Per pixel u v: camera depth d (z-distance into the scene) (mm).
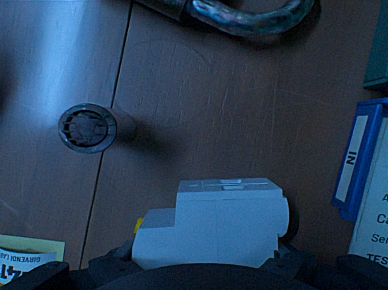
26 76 183
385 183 164
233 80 180
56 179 186
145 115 183
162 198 186
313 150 182
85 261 189
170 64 181
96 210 187
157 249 151
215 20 152
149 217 168
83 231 188
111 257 143
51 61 182
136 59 181
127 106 183
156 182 185
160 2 150
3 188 188
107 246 188
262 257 150
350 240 185
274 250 149
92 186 186
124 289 52
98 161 185
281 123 181
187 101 182
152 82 181
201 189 156
